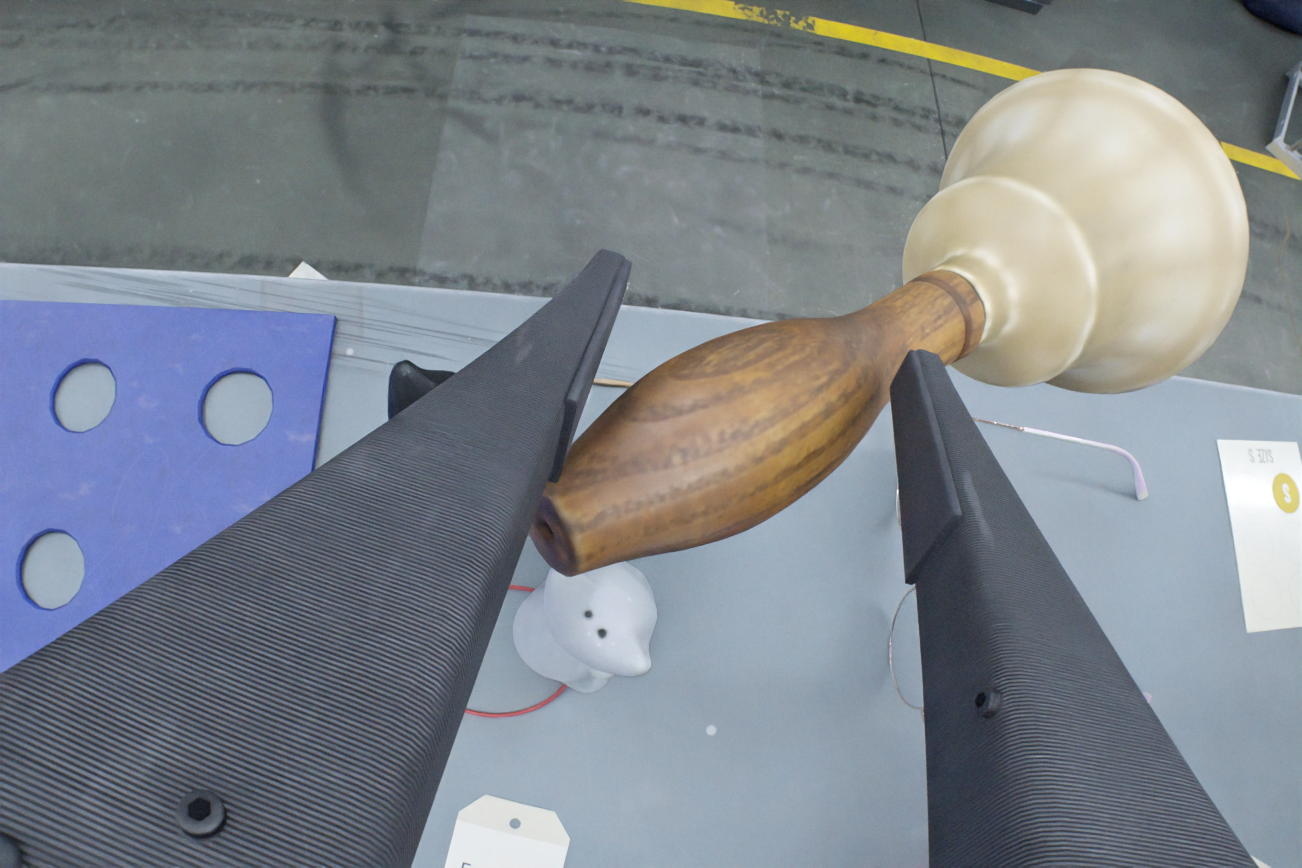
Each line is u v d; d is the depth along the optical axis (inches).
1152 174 5.57
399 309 13.34
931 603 3.04
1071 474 14.29
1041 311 5.34
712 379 3.81
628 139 55.14
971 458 3.34
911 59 62.01
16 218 46.91
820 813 11.84
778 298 52.99
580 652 8.32
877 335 4.57
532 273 50.98
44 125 49.29
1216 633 13.77
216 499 11.80
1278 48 73.91
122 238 47.67
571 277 51.28
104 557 11.22
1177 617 13.75
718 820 11.61
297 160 51.13
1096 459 14.47
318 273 48.91
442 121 53.54
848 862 11.65
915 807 12.05
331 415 12.63
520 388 2.92
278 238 49.25
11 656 10.49
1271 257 63.04
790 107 58.20
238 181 50.07
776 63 59.42
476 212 51.74
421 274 49.90
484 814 11.14
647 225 53.22
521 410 2.82
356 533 2.17
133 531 11.42
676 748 11.87
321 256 49.30
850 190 56.63
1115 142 5.70
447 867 10.81
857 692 12.51
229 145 50.79
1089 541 13.93
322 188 50.75
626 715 11.92
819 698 12.40
